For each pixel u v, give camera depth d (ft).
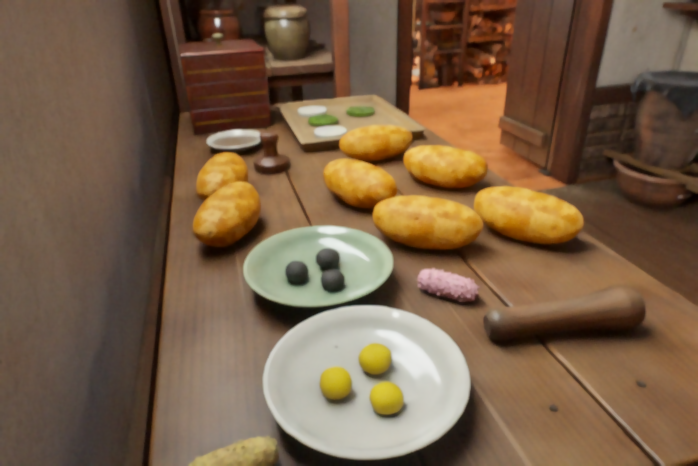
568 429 1.137
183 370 1.332
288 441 1.124
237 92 3.216
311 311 1.550
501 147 10.846
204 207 1.849
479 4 15.599
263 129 3.341
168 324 1.508
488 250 1.859
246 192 1.964
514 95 9.958
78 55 1.904
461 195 2.310
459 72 16.199
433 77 16.189
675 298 1.569
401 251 1.866
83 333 1.461
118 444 1.636
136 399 1.926
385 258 1.650
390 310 1.389
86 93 1.935
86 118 1.877
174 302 1.608
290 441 1.124
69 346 1.332
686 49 8.233
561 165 8.936
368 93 7.122
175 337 1.454
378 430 1.100
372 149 2.621
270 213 2.182
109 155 2.166
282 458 1.085
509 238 1.937
